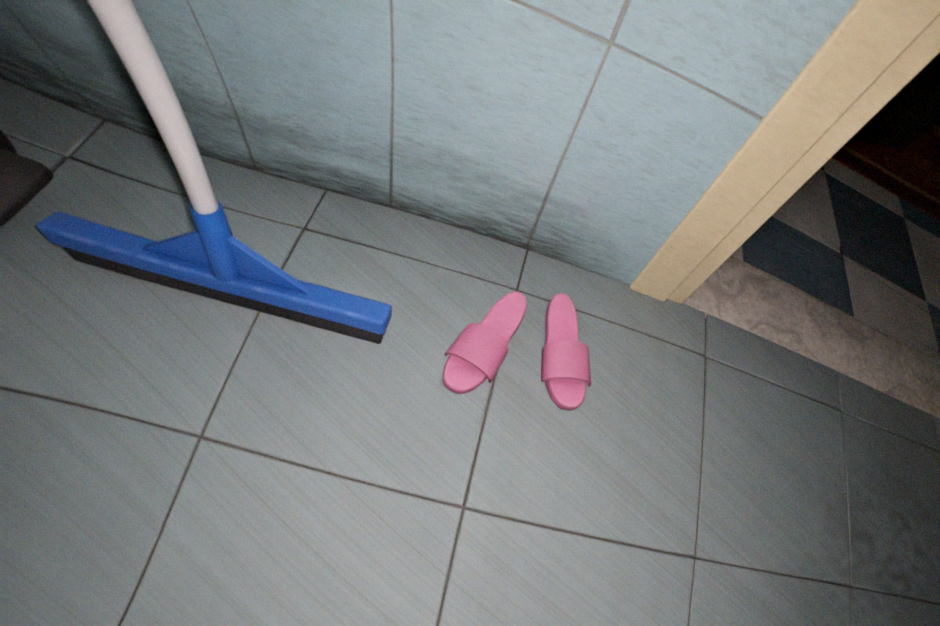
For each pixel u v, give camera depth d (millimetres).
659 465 575
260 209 525
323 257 531
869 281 893
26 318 410
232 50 398
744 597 552
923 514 709
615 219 542
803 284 805
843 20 300
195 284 448
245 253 414
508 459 520
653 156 446
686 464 588
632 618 502
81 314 425
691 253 562
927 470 749
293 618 404
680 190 480
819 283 824
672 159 444
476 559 475
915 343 877
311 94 430
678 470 581
